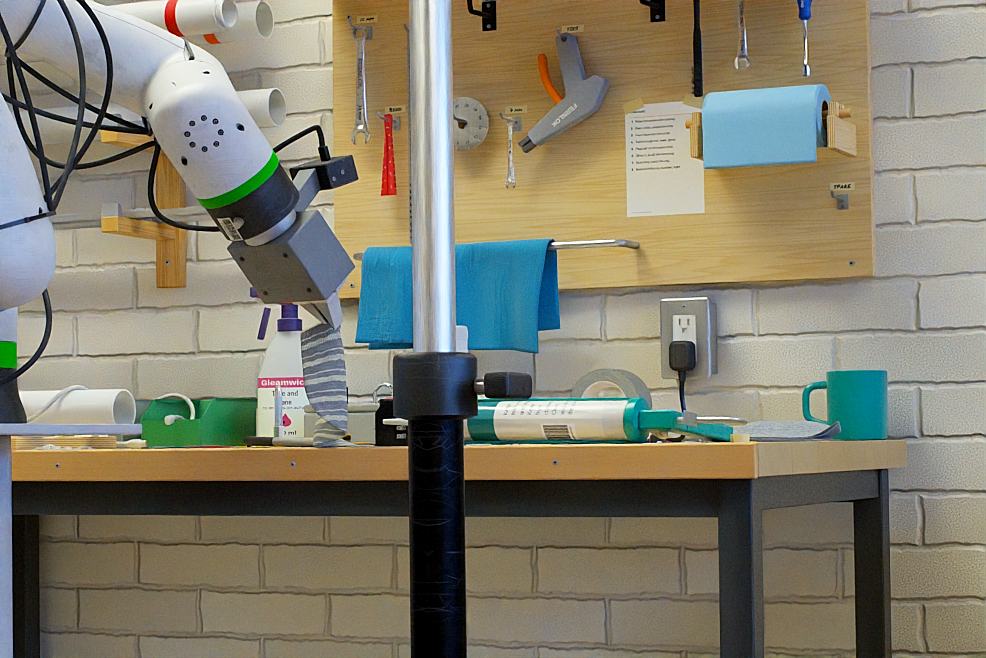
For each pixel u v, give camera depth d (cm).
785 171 320.9
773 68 322.3
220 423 340.1
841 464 280.8
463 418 102.2
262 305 358.2
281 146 273.6
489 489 268.1
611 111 332.6
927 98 314.6
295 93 357.4
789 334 321.5
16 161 239.0
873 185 316.6
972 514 309.3
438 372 101.2
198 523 361.4
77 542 371.0
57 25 261.6
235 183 258.5
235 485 282.8
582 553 333.4
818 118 307.3
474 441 271.5
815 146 306.6
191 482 285.5
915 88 315.4
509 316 331.5
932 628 310.9
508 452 261.3
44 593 373.3
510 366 339.6
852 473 294.7
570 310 335.9
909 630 312.2
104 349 370.4
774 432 286.6
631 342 331.6
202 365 362.4
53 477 287.8
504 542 338.7
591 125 333.8
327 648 350.6
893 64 316.8
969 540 309.3
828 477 284.3
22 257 237.6
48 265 240.4
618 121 332.0
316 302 269.7
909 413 313.7
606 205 332.2
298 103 357.1
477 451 263.0
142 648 364.8
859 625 307.2
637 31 331.4
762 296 323.5
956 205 312.2
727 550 254.8
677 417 259.9
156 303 366.6
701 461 251.4
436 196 102.6
